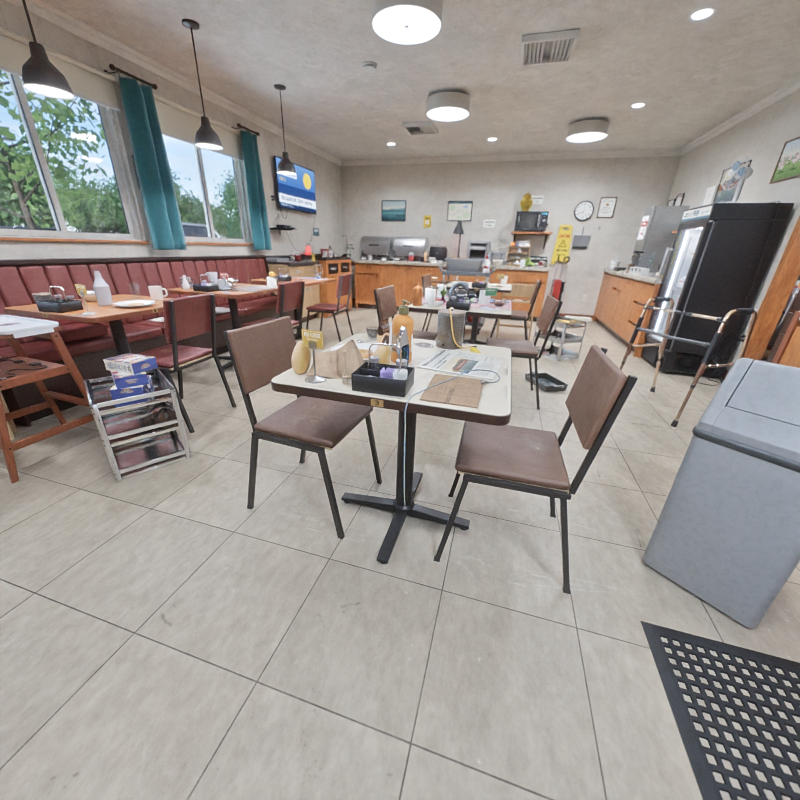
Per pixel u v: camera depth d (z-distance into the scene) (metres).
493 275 6.136
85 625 1.143
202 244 4.031
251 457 1.524
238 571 1.347
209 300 2.327
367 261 6.652
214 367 3.515
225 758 0.859
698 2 2.252
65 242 2.793
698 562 1.263
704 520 1.222
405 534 1.546
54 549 1.417
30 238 2.561
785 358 1.899
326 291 5.891
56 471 1.887
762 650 1.133
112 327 2.397
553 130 4.713
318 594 1.269
